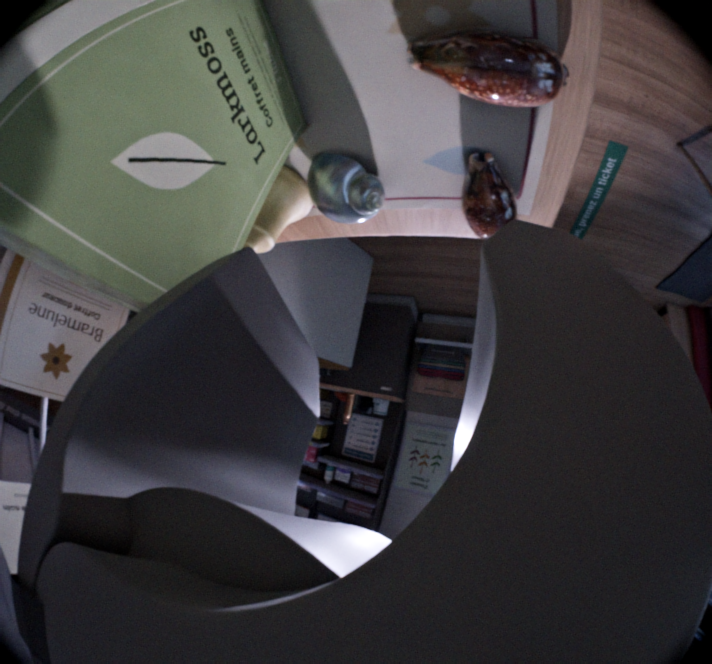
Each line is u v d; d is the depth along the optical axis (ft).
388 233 0.765
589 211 2.394
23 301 0.405
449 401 7.193
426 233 0.719
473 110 0.304
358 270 5.238
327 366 5.126
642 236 2.132
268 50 0.213
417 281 6.198
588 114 0.196
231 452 0.199
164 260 0.217
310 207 0.687
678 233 1.539
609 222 2.344
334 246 4.765
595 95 0.915
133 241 0.173
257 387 0.229
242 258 0.217
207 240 0.273
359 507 6.655
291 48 0.235
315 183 0.508
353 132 0.423
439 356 6.701
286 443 0.277
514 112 0.274
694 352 2.312
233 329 0.197
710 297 1.769
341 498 6.849
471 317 7.541
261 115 0.279
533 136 0.303
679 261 1.911
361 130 0.415
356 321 5.193
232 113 0.227
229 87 0.198
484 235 0.513
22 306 0.404
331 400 8.372
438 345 6.844
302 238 0.887
